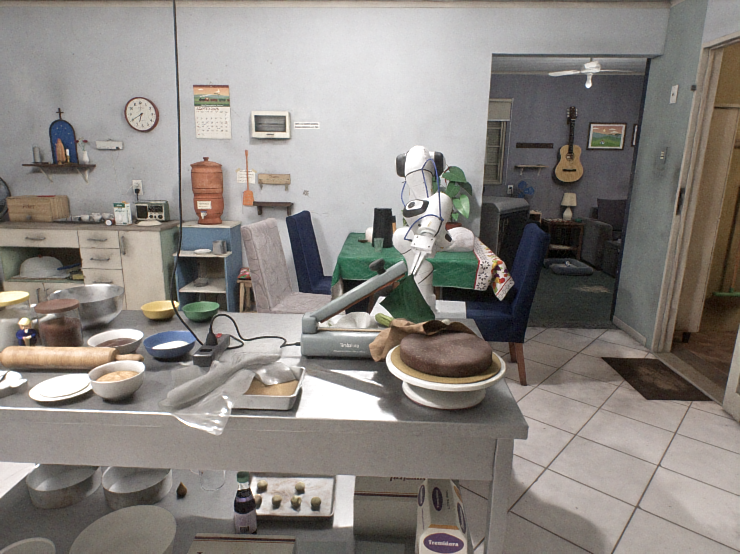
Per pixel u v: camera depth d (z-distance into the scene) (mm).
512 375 3258
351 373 1276
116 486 1768
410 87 3751
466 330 1285
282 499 1714
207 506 1676
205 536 1471
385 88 3761
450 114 3787
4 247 3793
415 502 1522
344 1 3621
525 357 3552
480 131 3809
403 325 1291
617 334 4036
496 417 1071
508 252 3658
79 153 3980
